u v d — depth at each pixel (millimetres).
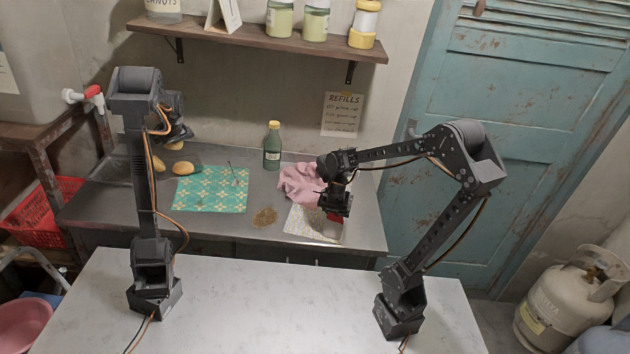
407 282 843
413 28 1204
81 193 1212
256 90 1345
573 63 1325
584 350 1454
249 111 1397
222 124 1433
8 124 1067
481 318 1982
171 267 878
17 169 1443
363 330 927
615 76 1350
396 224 1840
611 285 1513
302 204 1301
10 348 1096
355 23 1078
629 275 1541
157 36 1235
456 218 690
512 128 1489
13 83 1001
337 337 902
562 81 1378
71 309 875
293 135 1457
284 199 1319
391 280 870
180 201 1238
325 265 1237
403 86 1325
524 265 1899
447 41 1286
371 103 1367
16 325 1154
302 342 880
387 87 1328
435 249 781
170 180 1326
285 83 1327
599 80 1373
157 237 835
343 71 1296
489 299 2095
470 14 1233
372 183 1471
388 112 1388
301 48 1047
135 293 858
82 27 1222
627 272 1564
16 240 1392
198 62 1286
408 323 891
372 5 1029
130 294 854
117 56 1279
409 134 1510
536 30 1275
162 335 851
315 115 1402
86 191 1223
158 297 850
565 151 1549
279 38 1086
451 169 644
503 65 1345
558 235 1763
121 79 714
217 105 1384
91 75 1322
